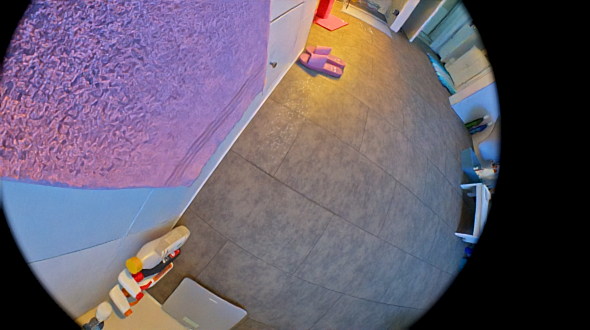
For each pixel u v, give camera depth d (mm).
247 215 432
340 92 586
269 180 471
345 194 424
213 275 347
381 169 436
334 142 501
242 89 291
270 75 470
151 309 227
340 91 588
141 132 128
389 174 422
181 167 244
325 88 598
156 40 85
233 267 360
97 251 117
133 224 202
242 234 407
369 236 343
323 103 568
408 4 555
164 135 163
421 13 568
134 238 220
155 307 247
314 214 412
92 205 104
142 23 66
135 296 132
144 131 131
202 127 238
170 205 325
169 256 319
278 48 383
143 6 57
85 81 54
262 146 517
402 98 557
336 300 252
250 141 527
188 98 164
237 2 124
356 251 330
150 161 159
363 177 437
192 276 344
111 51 60
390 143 471
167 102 138
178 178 250
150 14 65
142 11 60
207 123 243
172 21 84
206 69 162
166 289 311
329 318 214
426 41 996
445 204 278
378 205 384
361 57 690
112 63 66
